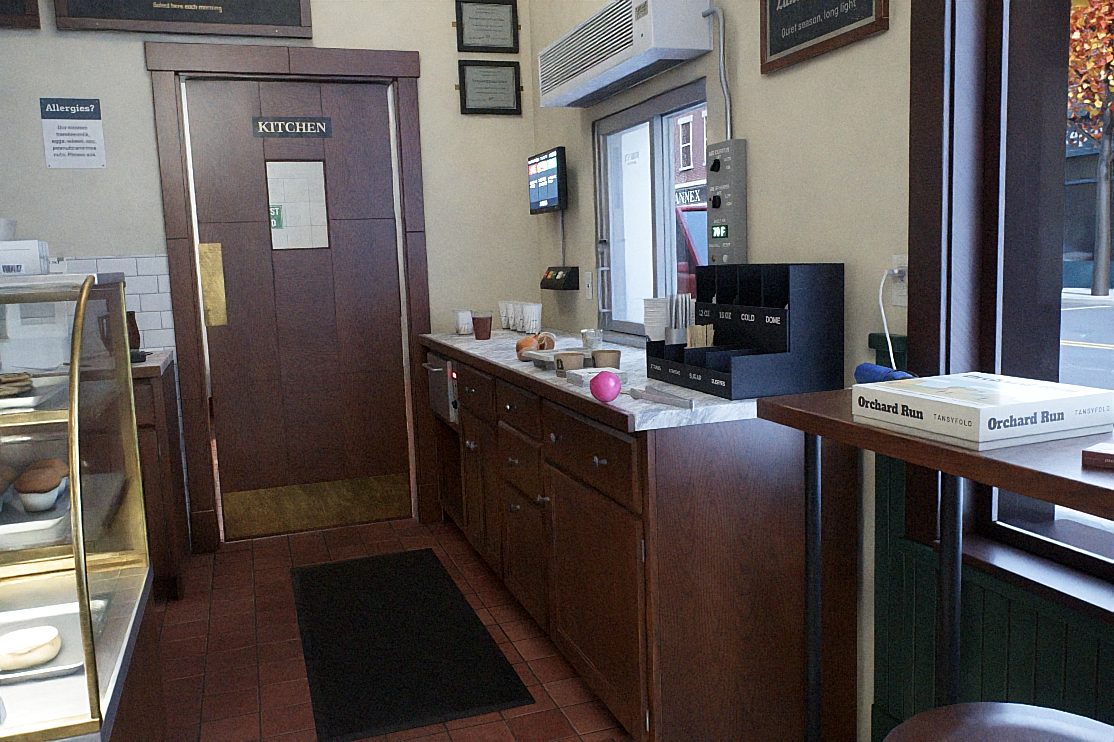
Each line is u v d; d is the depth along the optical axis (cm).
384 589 347.2
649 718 207.9
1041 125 189.6
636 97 322.2
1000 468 121.0
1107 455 114.8
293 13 388.8
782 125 238.6
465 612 321.6
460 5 413.8
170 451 342.4
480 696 259.7
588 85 318.3
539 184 401.3
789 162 236.9
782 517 210.9
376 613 323.8
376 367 425.8
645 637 205.6
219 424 405.6
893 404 141.7
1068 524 198.8
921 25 185.9
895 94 197.5
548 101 351.0
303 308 412.2
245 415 408.8
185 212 384.8
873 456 213.9
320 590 348.7
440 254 424.8
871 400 146.4
